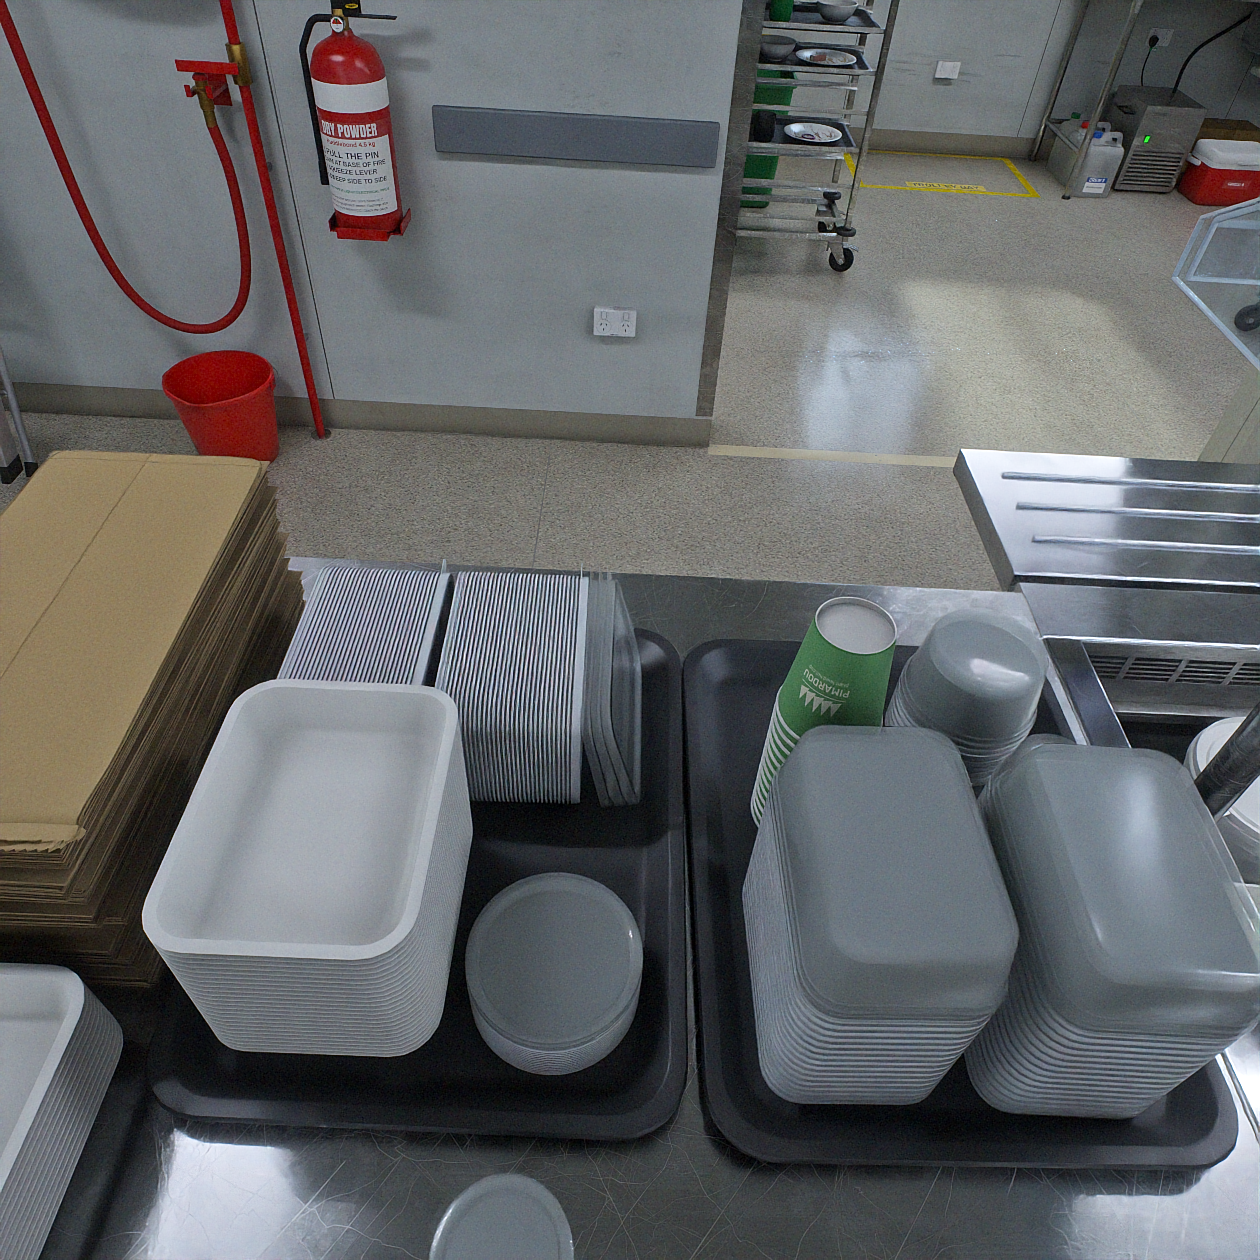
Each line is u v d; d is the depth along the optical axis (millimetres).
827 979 500
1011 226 4230
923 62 4678
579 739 683
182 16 2015
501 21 2009
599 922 642
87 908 549
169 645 622
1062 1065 547
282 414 2723
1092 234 4208
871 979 488
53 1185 510
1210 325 3571
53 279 2445
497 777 715
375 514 2462
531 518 2483
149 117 2160
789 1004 538
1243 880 977
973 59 4664
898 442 2850
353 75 1937
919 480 2706
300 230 2340
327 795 593
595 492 2583
